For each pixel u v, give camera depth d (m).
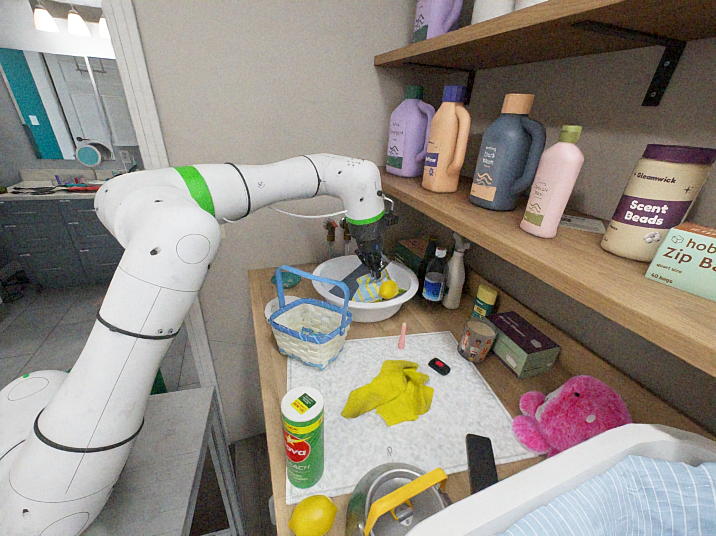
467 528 0.281
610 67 0.673
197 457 0.686
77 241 2.629
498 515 0.292
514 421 0.657
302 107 1.046
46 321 2.399
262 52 0.941
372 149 1.197
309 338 0.701
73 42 2.489
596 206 0.730
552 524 0.305
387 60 0.971
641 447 0.371
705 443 0.373
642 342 0.677
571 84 0.752
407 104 0.974
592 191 0.735
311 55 0.990
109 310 0.401
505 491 0.311
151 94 0.882
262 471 1.506
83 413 0.398
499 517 0.293
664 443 0.375
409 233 1.438
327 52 1.002
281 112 1.030
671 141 0.595
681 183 0.440
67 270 2.705
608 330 0.738
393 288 0.899
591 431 0.543
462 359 0.841
